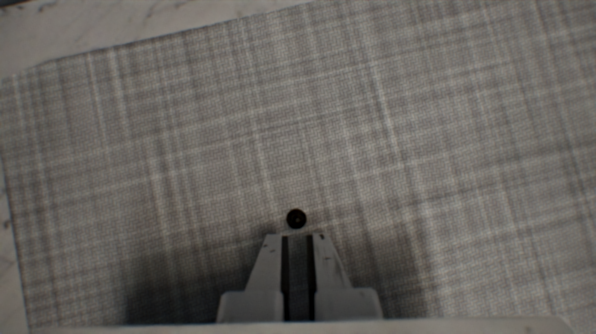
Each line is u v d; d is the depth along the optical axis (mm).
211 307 156
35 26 170
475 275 158
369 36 168
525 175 162
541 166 162
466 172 162
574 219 160
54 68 166
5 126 163
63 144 162
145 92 165
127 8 171
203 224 159
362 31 168
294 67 166
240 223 159
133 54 167
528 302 157
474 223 160
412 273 158
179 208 160
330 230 159
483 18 169
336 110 165
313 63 167
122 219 159
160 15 171
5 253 160
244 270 157
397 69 167
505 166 162
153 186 161
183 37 168
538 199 161
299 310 156
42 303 156
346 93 165
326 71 166
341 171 162
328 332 81
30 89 165
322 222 160
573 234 160
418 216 160
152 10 171
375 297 100
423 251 159
